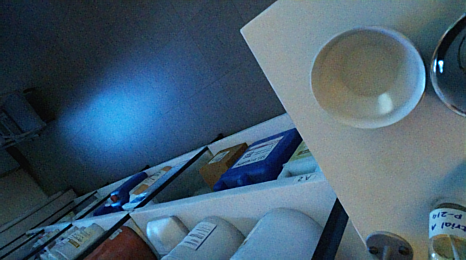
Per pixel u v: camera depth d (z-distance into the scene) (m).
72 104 2.674
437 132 0.247
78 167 3.453
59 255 1.416
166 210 1.014
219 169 1.360
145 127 2.181
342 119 0.261
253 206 0.726
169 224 0.962
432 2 0.206
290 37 0.276
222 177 1.172
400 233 0.320
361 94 0.263
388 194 0.304
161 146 2.195
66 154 3.460
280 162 1.061
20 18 2.368
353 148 0.299
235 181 1.109
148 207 1.144
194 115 1.801
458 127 0.237
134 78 1.945
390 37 0.218
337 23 0.247
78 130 2.897
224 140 1.539
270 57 0.298
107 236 1.150
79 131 2.896
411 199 0.292
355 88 0.263
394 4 0.218
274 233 0.591
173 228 0.962
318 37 0.262
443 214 0.254
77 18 1.958
